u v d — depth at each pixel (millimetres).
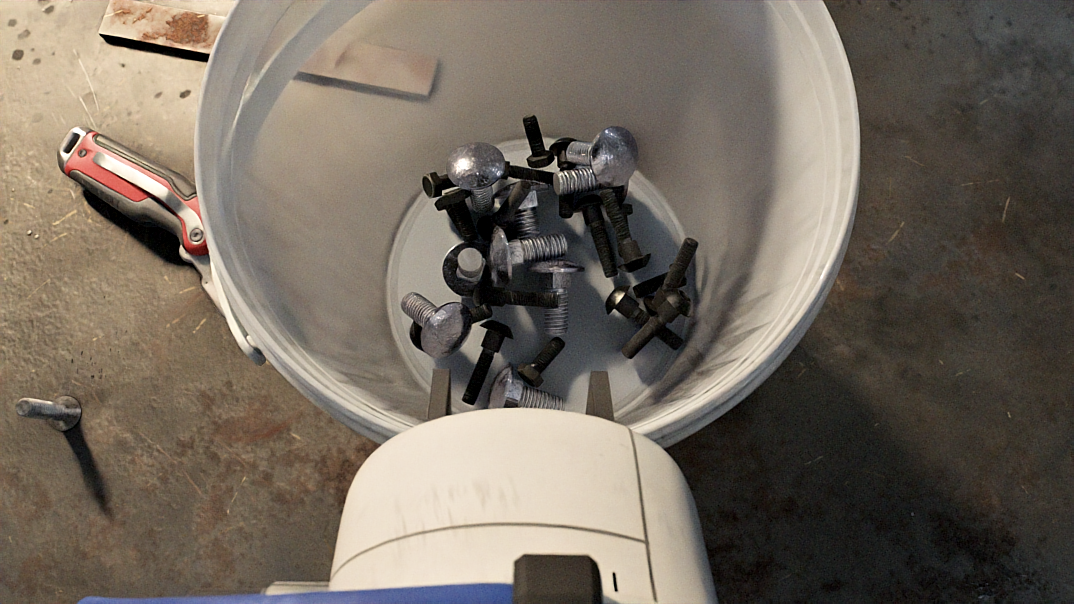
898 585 406
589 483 152
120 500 421
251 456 424
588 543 141
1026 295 436
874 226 446
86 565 414
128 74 472
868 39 470
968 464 418
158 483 422
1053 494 414
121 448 426
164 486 422
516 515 144
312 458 424
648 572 140
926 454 419
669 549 148
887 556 409
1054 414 423
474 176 407
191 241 427
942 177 451
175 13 474
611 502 150
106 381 434
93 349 438
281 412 429
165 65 473
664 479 163
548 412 167
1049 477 416
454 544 140
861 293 438
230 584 411
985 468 417
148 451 426
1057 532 410
